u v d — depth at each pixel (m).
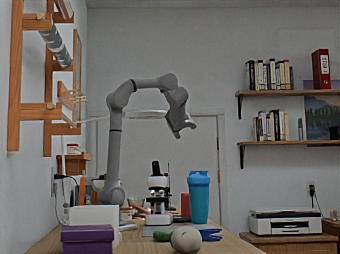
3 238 1.663
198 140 5.152
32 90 2.194
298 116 5.240
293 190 5.108
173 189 5.058
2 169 1.654
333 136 5.108
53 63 2.543
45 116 1.737
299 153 5.175
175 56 5.288
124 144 5.112
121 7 5.330
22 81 1.982
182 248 1.763
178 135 2.876
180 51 5.300
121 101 2.600
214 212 5.038
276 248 4.507
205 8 5.392
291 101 5.263
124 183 5.046
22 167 1.974
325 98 5.283
